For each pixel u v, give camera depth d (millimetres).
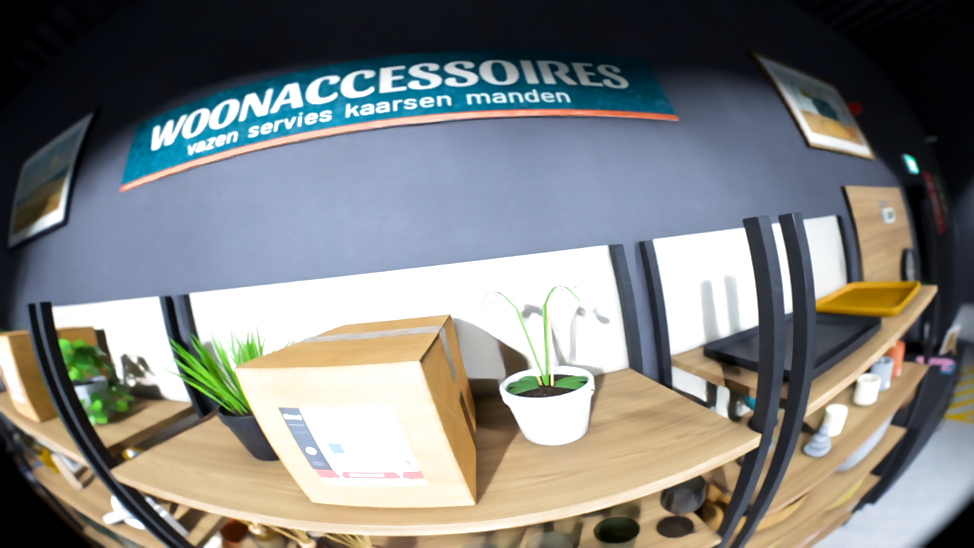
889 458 363
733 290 682
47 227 364
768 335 269
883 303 489
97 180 453
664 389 467
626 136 692
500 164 637
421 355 257
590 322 618
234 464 250
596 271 632
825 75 1023
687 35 813
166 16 507
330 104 587
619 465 273
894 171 1044
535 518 202
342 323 549
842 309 543
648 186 683
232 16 569
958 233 1554
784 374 361
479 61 651
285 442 213
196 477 187
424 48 648
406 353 267
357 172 592
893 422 477
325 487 209
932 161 1498
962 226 1473
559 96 667
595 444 334
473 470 283
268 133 558
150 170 493
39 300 336
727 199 719
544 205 640
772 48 935
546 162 652
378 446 224
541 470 289
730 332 669
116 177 473
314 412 222
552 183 648
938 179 1455
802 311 281
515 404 356
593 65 699
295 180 570
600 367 611
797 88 880
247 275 534
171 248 502
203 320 495
